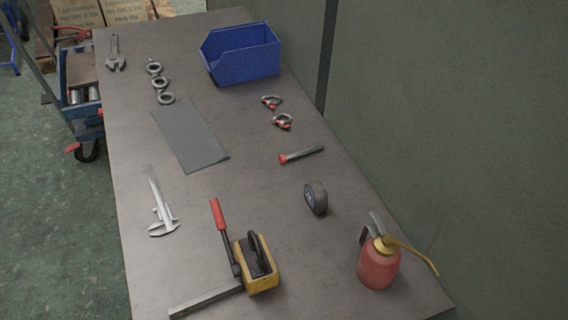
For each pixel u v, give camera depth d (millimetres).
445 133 721
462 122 674
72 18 2808
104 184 2095
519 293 647
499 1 548
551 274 580
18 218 1933
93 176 2130
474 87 630
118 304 1656
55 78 2721
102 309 1640
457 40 638
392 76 831
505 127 593
